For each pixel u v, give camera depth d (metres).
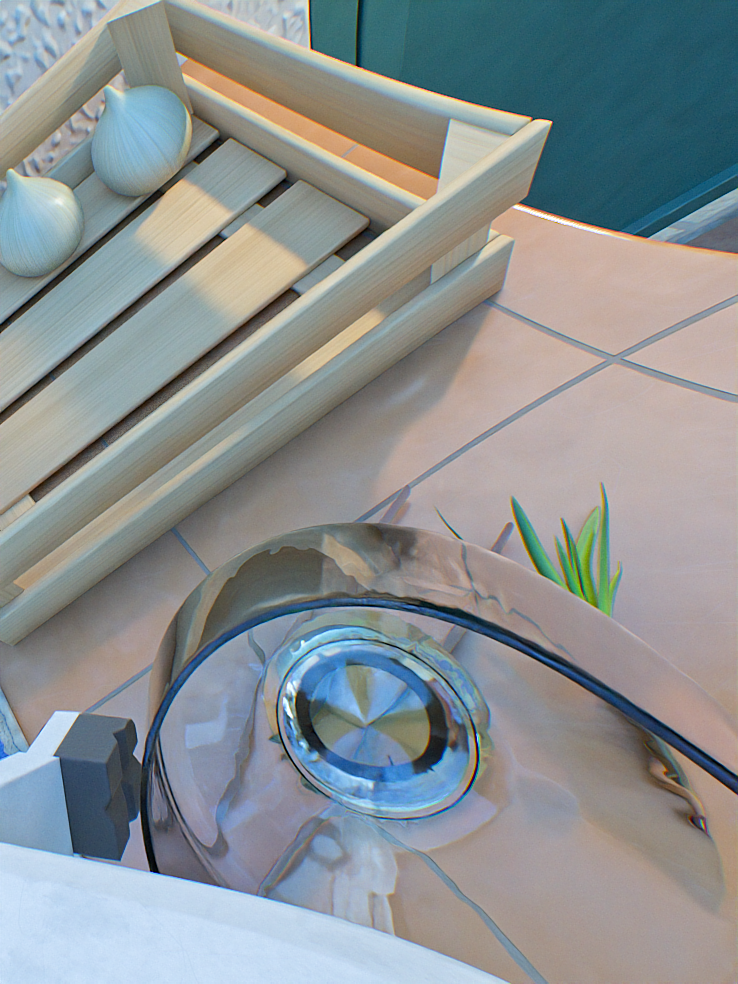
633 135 0.968
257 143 0.472
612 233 0.364
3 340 0.527
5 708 0.408
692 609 0.295
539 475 0.330
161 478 0.411
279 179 0.463
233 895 0.070
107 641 0.399
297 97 0.398
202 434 0.350
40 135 0.515
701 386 0.323
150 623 0.391
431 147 0.337
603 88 0.879
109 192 0.536
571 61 0.825
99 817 0.113
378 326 0.358
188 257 0.477
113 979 0.062
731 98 0.997
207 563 0.389
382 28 0.658
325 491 0.373
